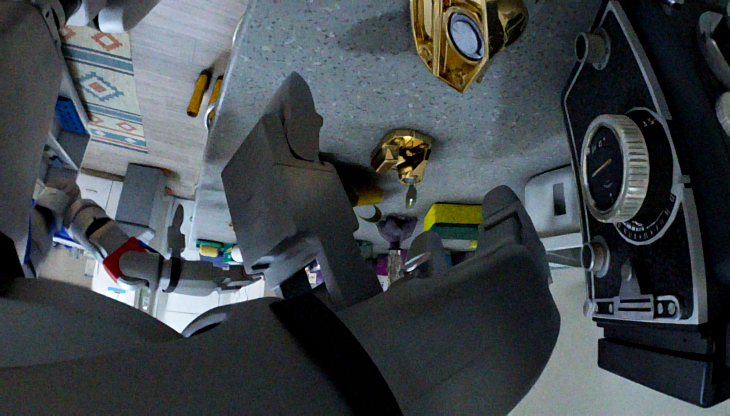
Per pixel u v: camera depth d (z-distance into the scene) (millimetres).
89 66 1195
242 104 185
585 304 124
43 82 173
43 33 148
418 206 392
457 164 263
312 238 70
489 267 70
